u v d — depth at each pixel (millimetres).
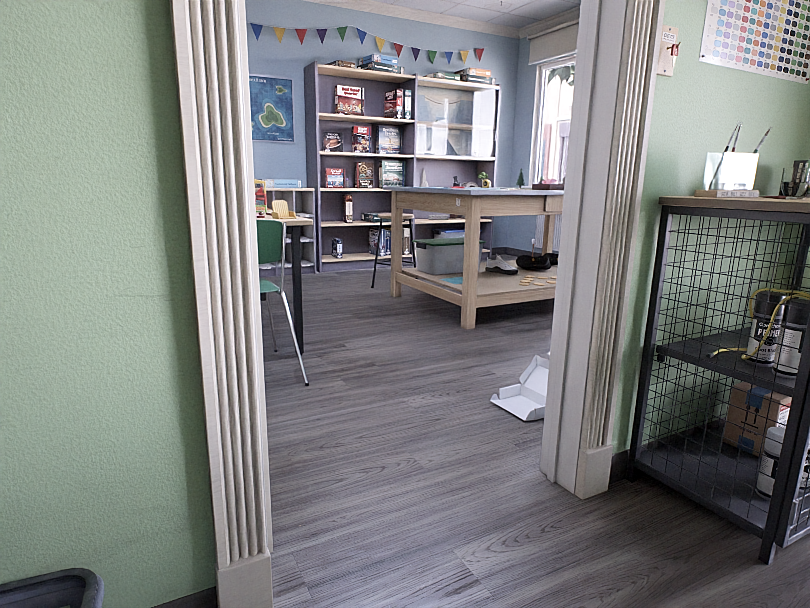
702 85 1472
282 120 5156
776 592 1229
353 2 5204
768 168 1713
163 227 899
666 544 1387
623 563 1315
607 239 1403
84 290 864
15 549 900
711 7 1418
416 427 2023
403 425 2037
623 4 1282
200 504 1040
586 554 1345
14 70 761
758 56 1559
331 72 5133
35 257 822
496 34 6088
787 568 1306
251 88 4958
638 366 1615
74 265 849
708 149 1546
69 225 834
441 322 3525
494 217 6662
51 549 927
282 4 4940
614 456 1652
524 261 4351
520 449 1868
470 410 2179
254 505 1083
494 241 6746
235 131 911
